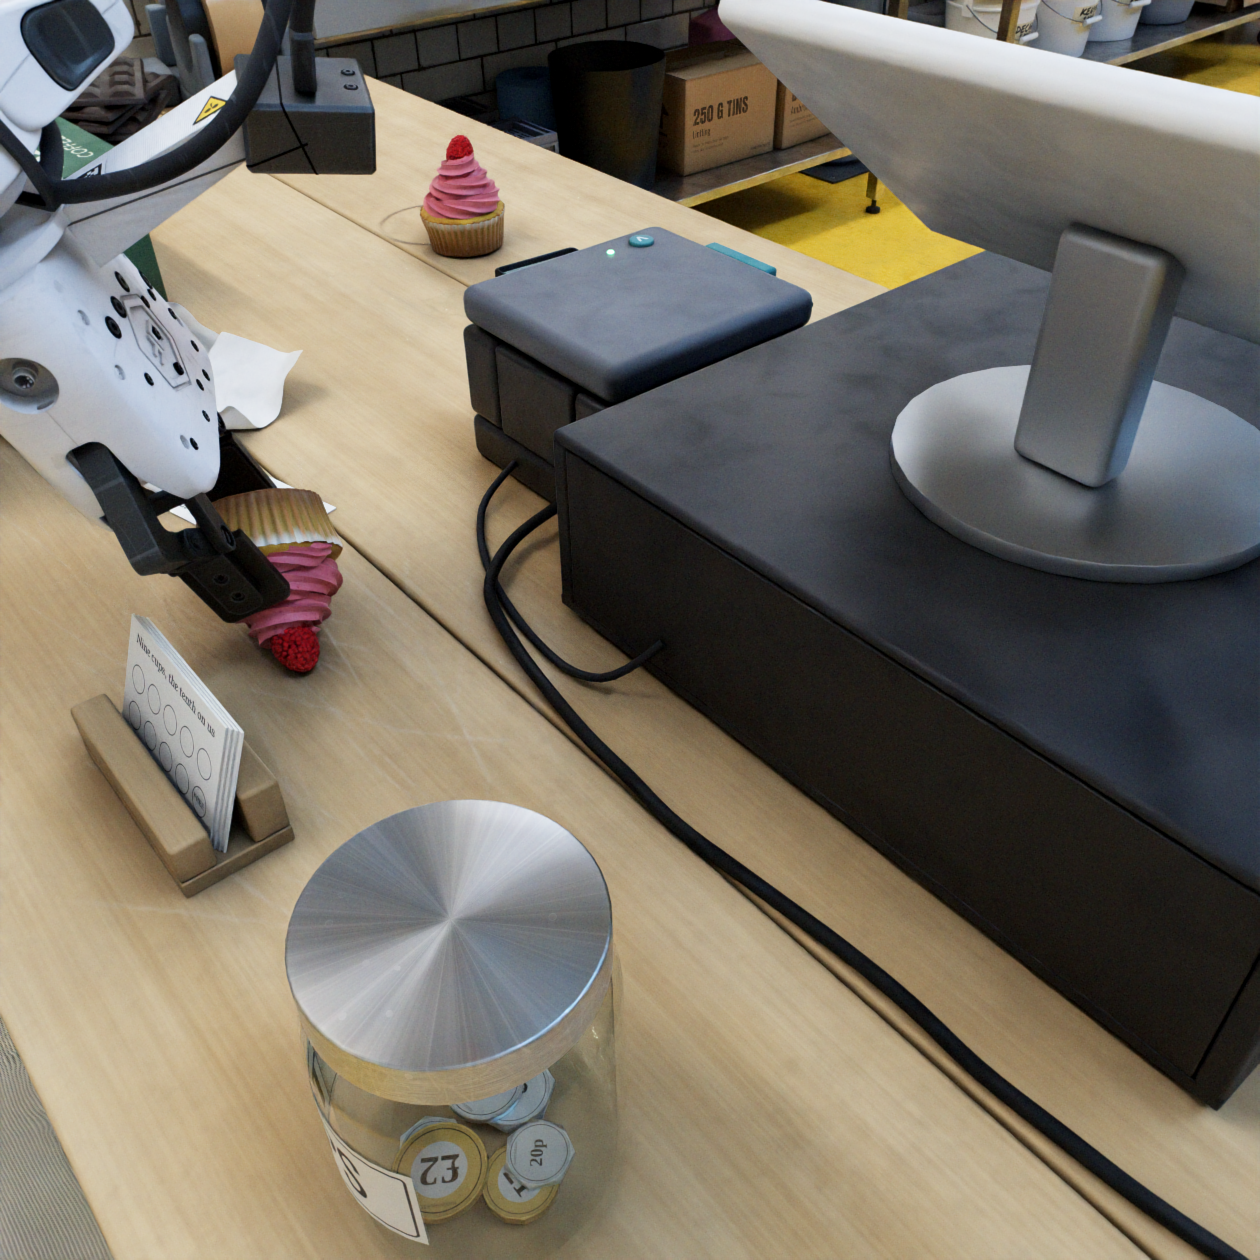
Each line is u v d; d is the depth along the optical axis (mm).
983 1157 357
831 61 375
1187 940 340
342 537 617
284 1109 371
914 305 587
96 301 408
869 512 446
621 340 559
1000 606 402
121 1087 377
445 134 1125
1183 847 328
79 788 477
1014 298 592
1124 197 357
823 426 497
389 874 298
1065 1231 340
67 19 382
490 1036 262
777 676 444
